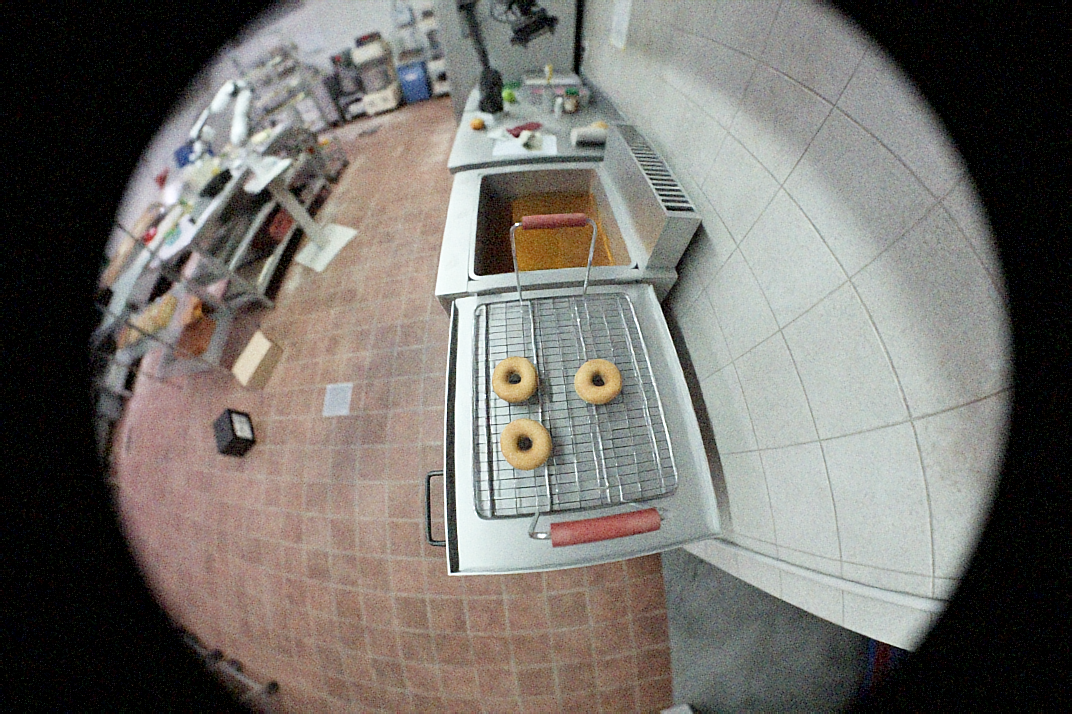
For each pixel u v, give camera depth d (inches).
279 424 51.90
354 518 45.32
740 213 16.86
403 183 86.81
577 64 48.28
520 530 15.51
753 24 8.39
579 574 43.01
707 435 25.29
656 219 20.24
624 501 15.04
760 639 35.28
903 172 5.28
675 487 16.18
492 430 18.25
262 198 59.14
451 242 25.47
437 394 55.82
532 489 16.62
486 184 31.85
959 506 3.94
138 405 49.78
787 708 25.97
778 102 10.16
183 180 38.57
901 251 6.60
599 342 21.22
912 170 4.83
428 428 53.04
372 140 107.34
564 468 17.20
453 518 15.71
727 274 19.91
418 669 34.08
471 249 25.04
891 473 7.66
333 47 85.63
